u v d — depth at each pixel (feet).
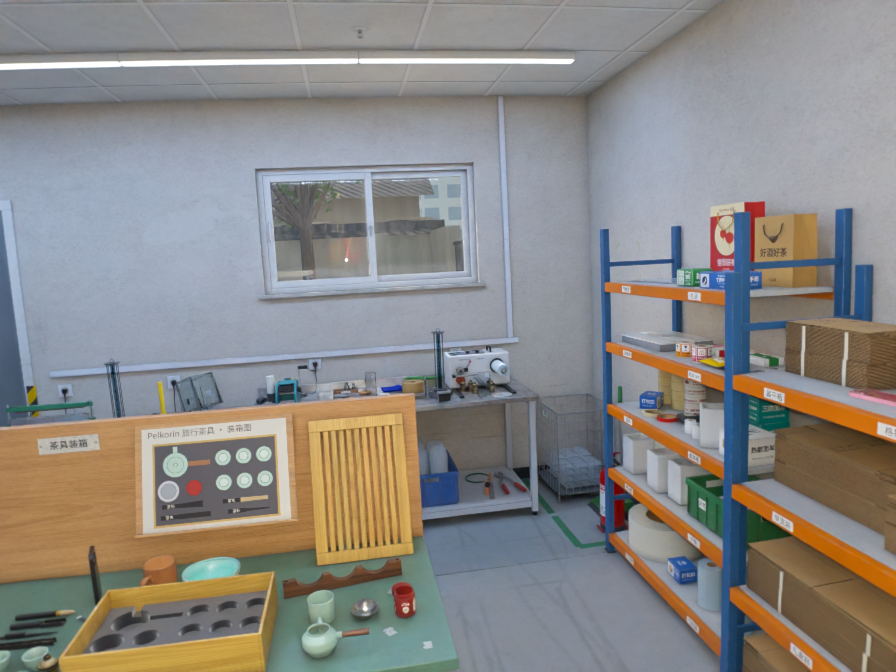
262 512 5.900
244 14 8.697
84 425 5.811
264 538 6.226
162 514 5.766
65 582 5.826
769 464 7.481
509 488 13.554
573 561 10.973
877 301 6.783
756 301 8.873
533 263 14.636
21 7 7.926
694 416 9.402
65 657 4.147
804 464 6.314
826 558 6.407
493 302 14.578
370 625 4.939
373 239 14.111
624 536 10.983
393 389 13.774
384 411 6.290
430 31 9.796
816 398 5.465
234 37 9.558
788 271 7.383
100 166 12.809
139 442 5.867
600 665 8.144
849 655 5.439
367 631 4.658
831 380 5.988
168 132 12.962
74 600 5.492
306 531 6.292
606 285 10.535
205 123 13.068
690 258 10.521
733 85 9.004
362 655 4.559
